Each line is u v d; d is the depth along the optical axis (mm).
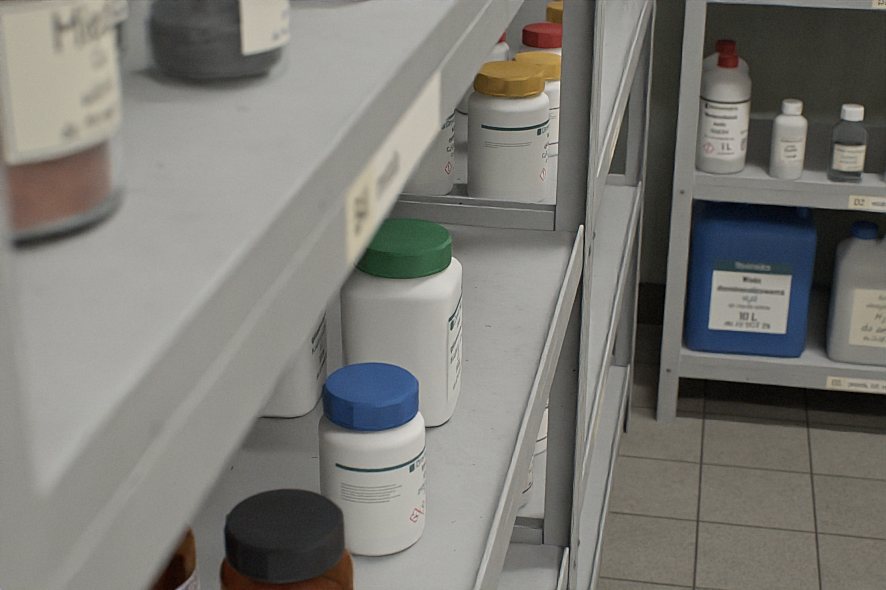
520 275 1315
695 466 2677
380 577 883
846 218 3069
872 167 2726
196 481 331
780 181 2598
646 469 2667
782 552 2419
